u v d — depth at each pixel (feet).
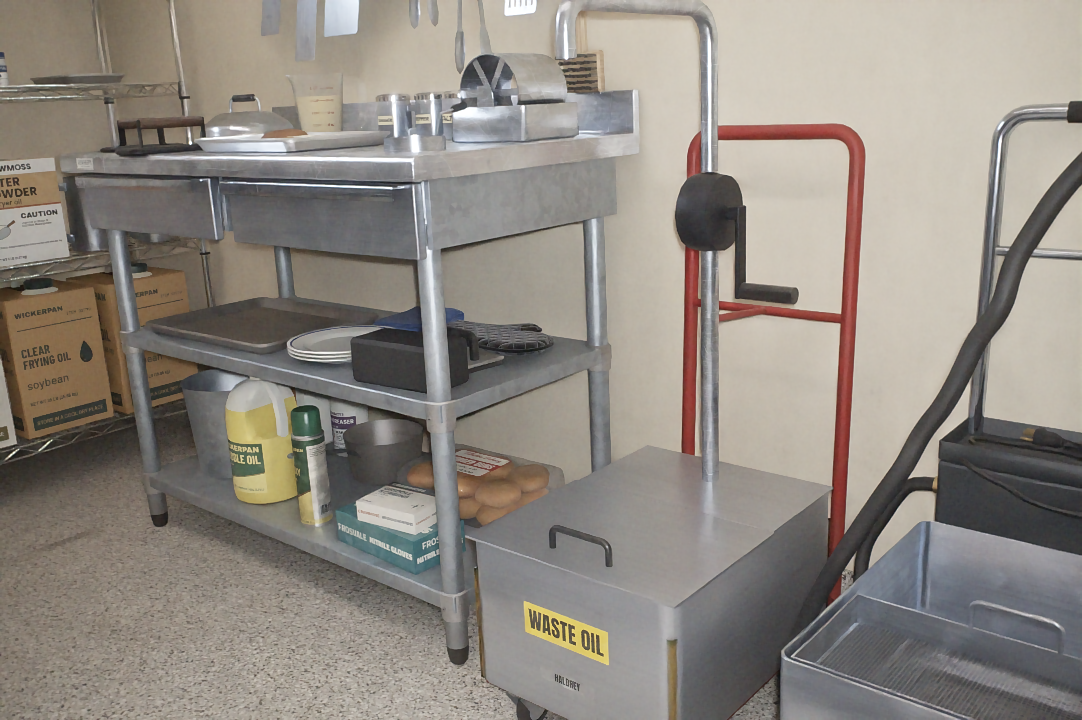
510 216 5.535
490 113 5.764
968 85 4.960
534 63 5.838
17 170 8.257
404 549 5.996
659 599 4.160
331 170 5.255
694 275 5.897
